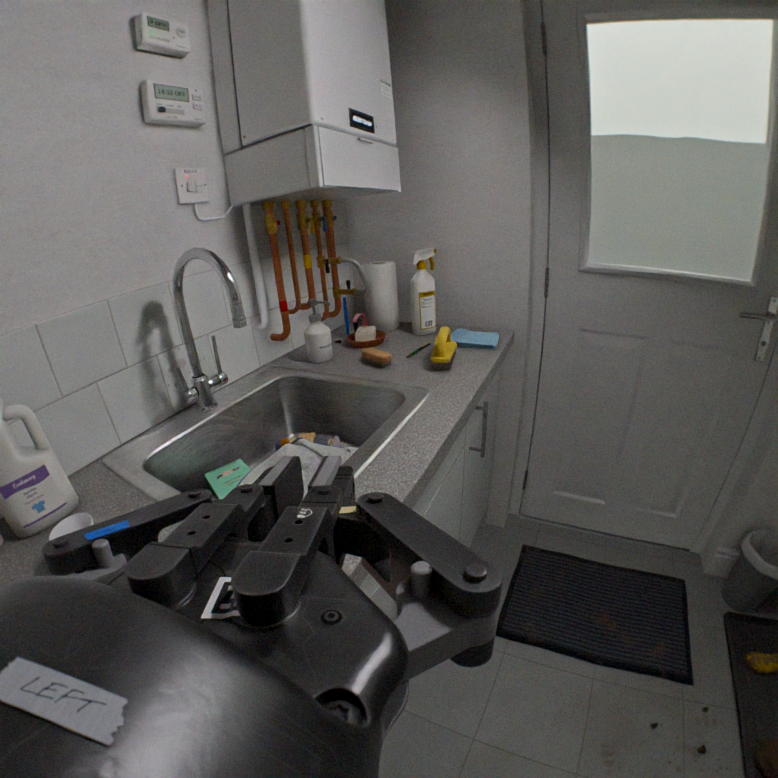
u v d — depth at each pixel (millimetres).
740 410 975
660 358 1066
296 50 593
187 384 839
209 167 774
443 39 866
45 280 521
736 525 1026
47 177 477
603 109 843
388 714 58
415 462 591
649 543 1342
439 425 687
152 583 64
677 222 881
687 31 623
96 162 546
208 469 789
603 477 1346
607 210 974
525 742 786
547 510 1538
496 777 714
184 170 711
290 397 992
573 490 1439
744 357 912
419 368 943
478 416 1042
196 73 663
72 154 502
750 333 877
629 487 1301
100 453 661
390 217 1226
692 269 913
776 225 720
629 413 1199
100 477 598
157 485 570
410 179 1132
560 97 878
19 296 486
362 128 797
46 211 493
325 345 1021
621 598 1143
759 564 863
